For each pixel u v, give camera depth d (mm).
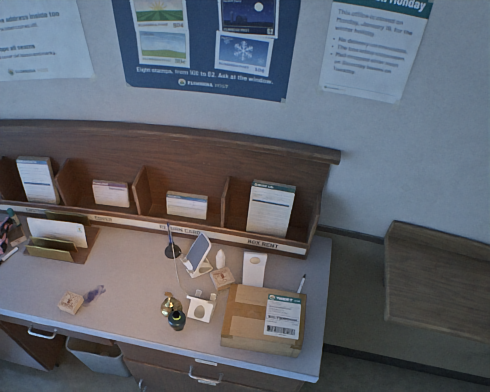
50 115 1116
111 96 1014
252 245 1296
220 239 1310
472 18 580
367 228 1244
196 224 1272
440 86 742
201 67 878
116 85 977
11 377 2168
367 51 728
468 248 1144
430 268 1158
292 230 1316
